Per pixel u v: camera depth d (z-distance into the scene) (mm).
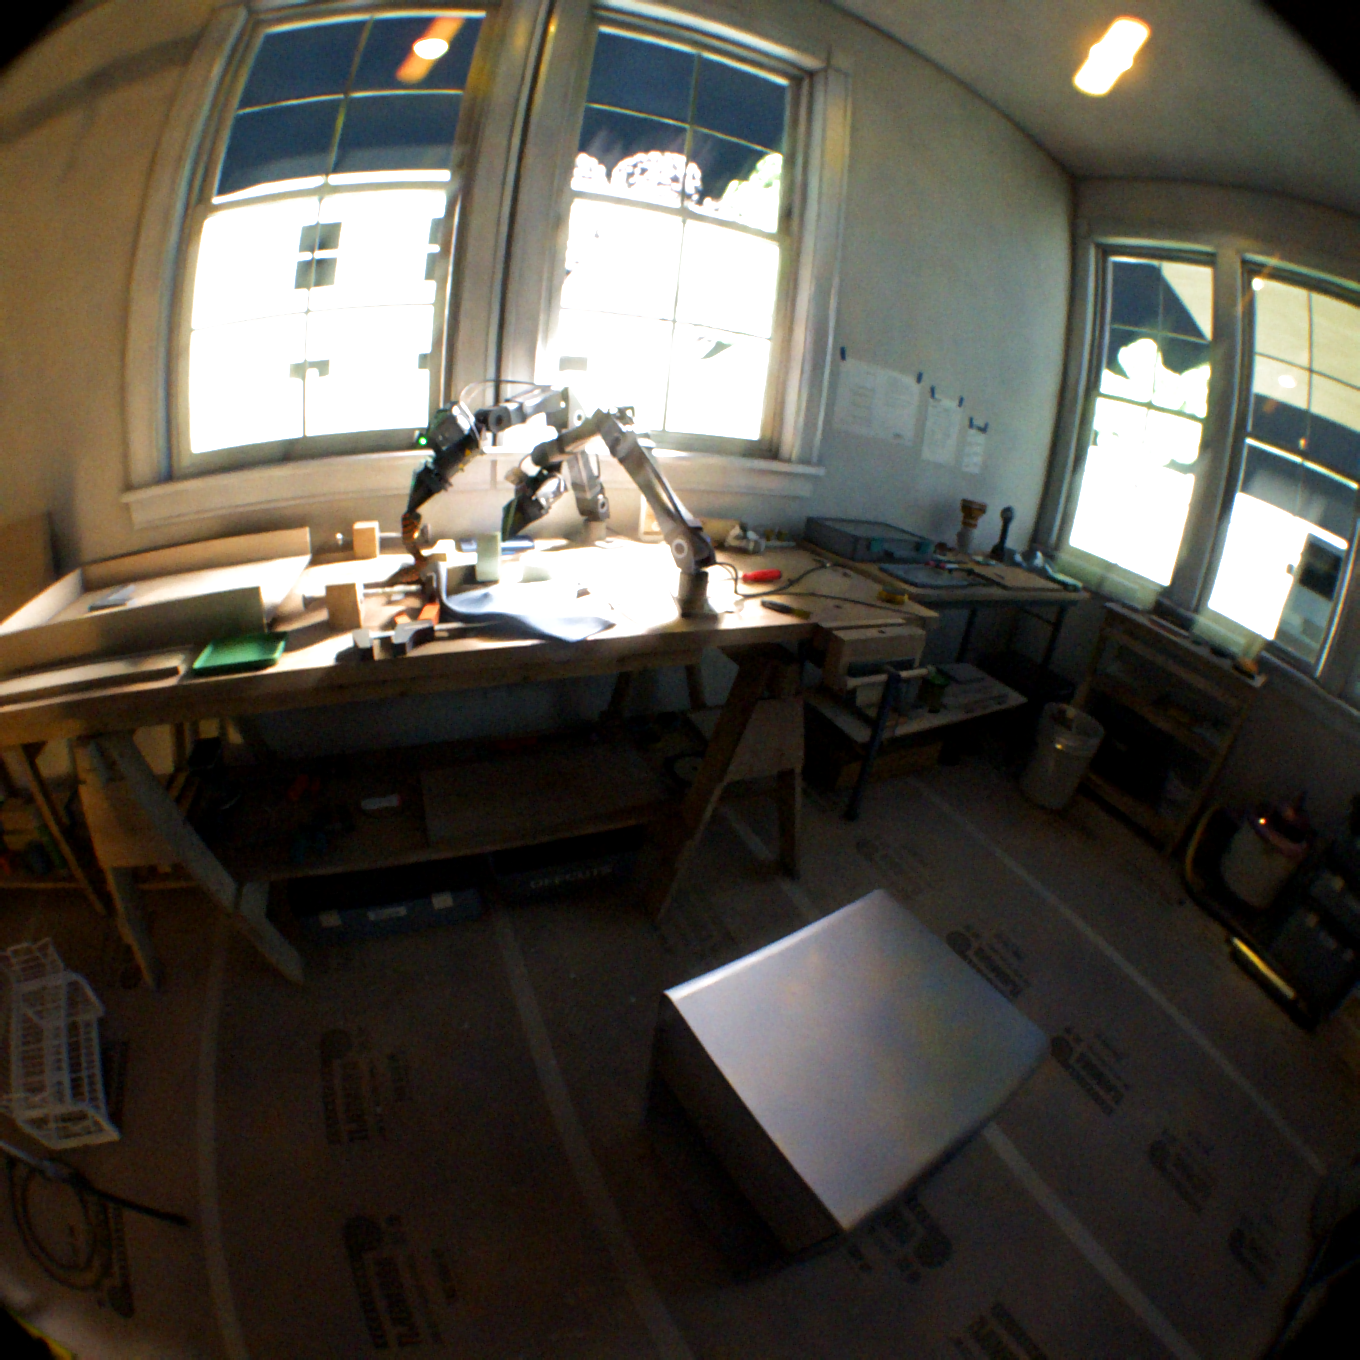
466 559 1342
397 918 1268
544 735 1684
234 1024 923
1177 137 793
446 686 946
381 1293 495
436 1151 812
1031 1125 869
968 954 1379
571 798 1405
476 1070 1005
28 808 820
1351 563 1027
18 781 1053
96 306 701
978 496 2276
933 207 1521
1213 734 1583
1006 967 1324
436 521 1465
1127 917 1450
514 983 1233
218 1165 600
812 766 2181
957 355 1885
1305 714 1297
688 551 1089
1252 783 1558
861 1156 446
